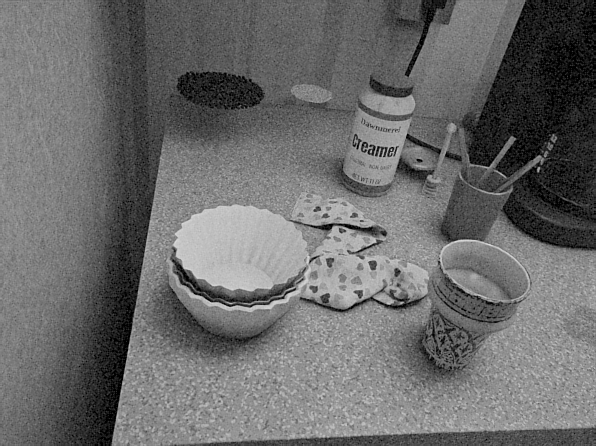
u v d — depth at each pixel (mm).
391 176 709
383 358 491
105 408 804
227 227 515
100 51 640
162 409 414
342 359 482
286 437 412
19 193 374
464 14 866
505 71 756
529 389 490
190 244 487
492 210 619
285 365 466
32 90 393
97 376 720
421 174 790
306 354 480
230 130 805
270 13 821
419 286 565
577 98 738
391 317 536
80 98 545
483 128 806
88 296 631
